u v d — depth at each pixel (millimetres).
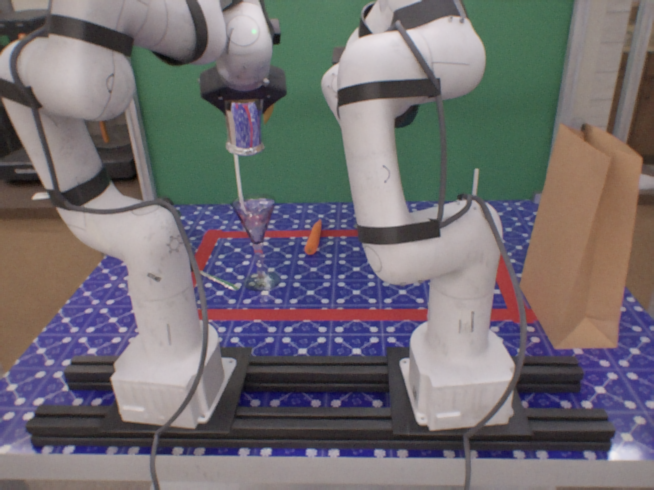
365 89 549
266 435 727
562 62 1298
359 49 555
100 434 749
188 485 1480
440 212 586
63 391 854
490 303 677
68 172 665
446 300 667
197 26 609
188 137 1423
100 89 531
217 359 756
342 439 729
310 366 827
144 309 684
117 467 766
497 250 640
